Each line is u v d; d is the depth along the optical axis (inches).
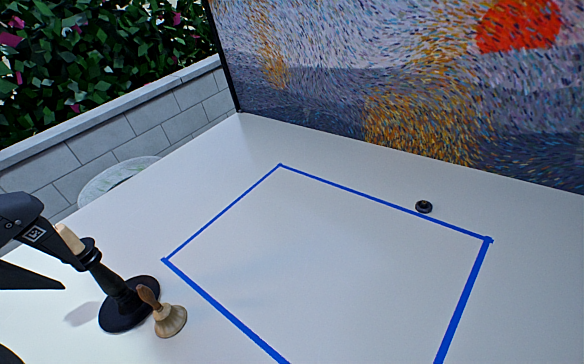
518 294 25.15
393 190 37.36
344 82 42.79
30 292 34.97
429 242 30.61
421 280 27.61
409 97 37.81
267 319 27.34
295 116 53.82
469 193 34.76
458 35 30.52
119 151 83.25
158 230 39.36
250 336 26.41
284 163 46.14
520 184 34.44
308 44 42.96
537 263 26.91
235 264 32.82
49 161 71.78
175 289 31.68
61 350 28.59
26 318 32.20
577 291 24.51
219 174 46.97
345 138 48.55
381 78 38.75
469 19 29.16
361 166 42.20
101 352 27.72
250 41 50.09
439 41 31.95
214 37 54.47
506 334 23.03
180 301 30.44
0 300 34.83
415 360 22.77
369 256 30.59
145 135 87.37
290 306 27.92
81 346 28.54
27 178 69.60
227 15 50.00
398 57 35.76
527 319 23.58
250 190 42.43
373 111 42.50
